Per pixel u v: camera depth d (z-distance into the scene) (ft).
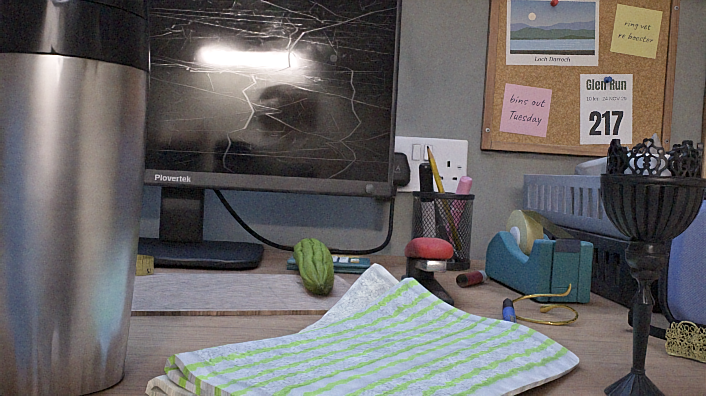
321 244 2.218
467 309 1.953
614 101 3.399
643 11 3.393
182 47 2.618
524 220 2.399
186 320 1.621
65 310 1.032
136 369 1.221
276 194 3.314
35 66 0.993
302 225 3.330
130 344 1.384
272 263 2.664
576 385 1.274
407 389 1.025
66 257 1.024
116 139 1.059
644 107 3.415
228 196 3.295
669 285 1.770
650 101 3.416
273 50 2.647
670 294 1.767
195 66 2.622
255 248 2.778
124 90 1.066
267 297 1.899
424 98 3.353
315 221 3.334
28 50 0.991
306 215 3.330
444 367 1.159
